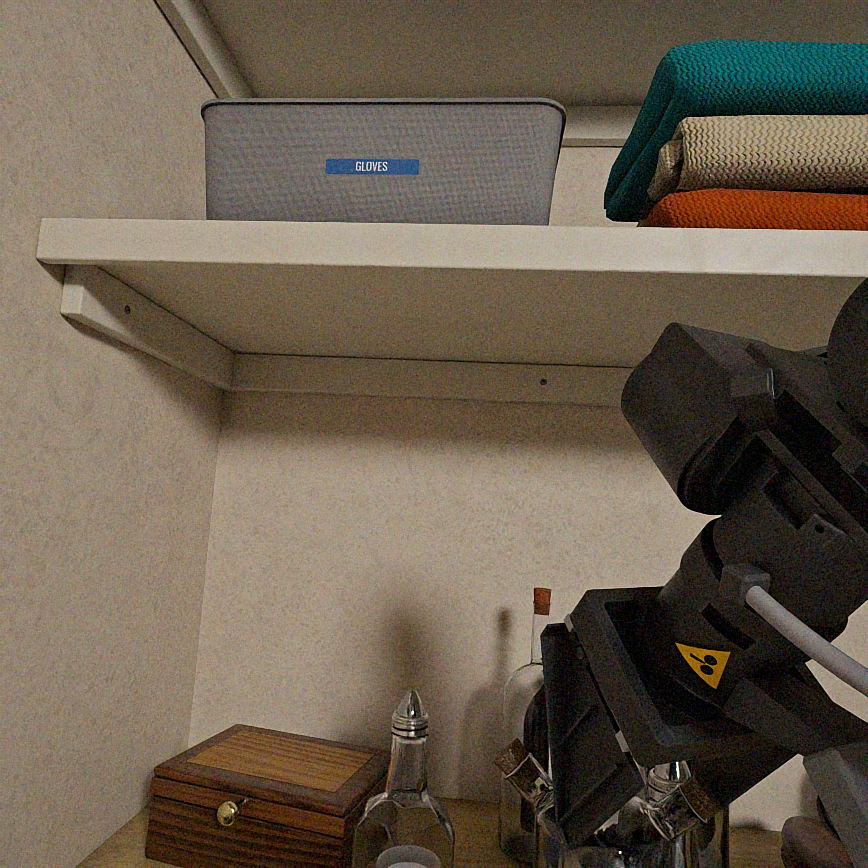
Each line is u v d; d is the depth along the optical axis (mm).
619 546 725
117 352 564
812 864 520
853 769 205
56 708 505
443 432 760
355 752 620
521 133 481
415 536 747
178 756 587
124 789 609
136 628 616
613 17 641
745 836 656
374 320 608
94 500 541
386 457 762
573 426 747
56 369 486
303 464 770
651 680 275
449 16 652
